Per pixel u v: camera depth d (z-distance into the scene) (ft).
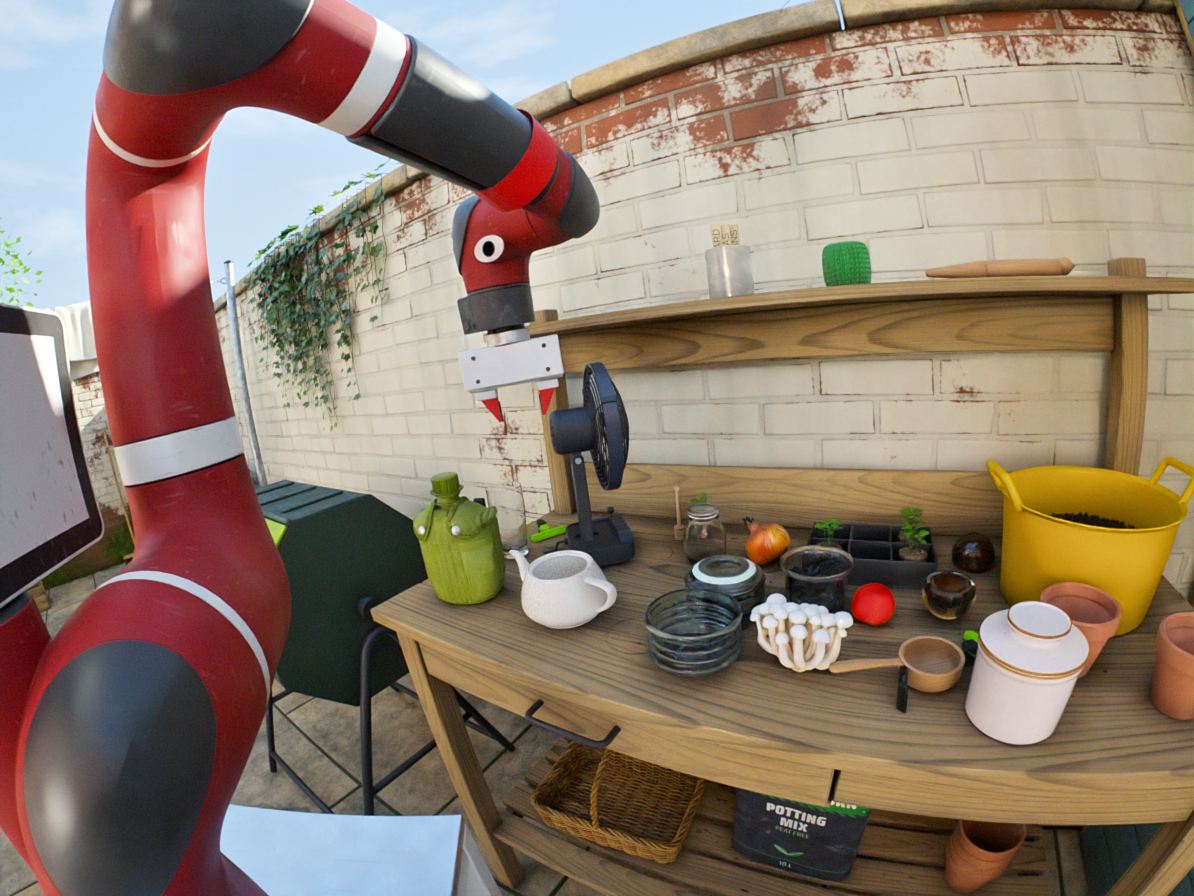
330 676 3.076
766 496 2.947
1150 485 1.376
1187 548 1.694
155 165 0.779
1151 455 1.788
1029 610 1.097
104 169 0.700
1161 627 0.887
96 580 9.113
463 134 1.035
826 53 2.251
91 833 0.313
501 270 1.811
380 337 4.927
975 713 1.116
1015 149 1.869
